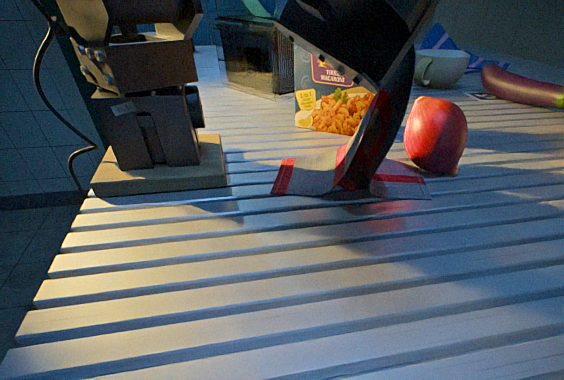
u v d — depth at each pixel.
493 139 0.487
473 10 1.347
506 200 0.349
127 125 0.314
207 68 0.818
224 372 0.189
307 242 0.286
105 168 0.345
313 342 0.206
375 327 0.230
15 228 1.588
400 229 0.303
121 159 0.333
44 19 1.253
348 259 0.269
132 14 0.256
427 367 0.195
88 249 0.276
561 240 0.296
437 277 0.258
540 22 1.448
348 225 0.306
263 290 0.240
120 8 0.247
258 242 0.283
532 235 0.301
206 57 0.930
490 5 1.350
